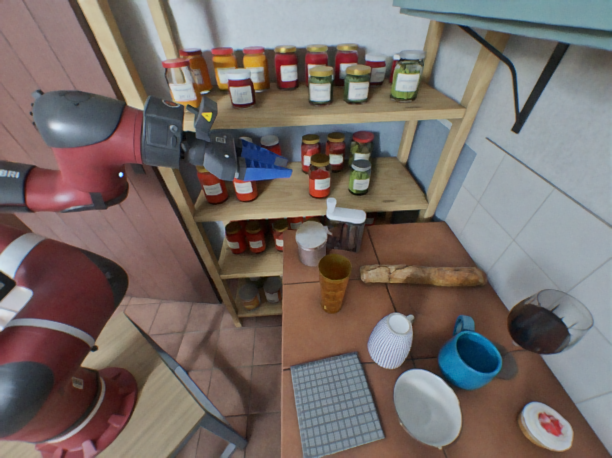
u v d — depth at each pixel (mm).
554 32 198
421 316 619
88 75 687
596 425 448
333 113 656
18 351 396
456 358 453
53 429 498
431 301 648
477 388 459
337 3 771
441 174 802
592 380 450
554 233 501
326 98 684
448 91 824
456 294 662
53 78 703
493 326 597
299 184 988
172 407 649
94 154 361
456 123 710
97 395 577
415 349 562
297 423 470
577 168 461
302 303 652
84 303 479
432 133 934
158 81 882
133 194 975
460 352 536
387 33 831
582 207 450
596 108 427
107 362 733
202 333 1409
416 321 610
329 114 652
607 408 430
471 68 714
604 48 168
